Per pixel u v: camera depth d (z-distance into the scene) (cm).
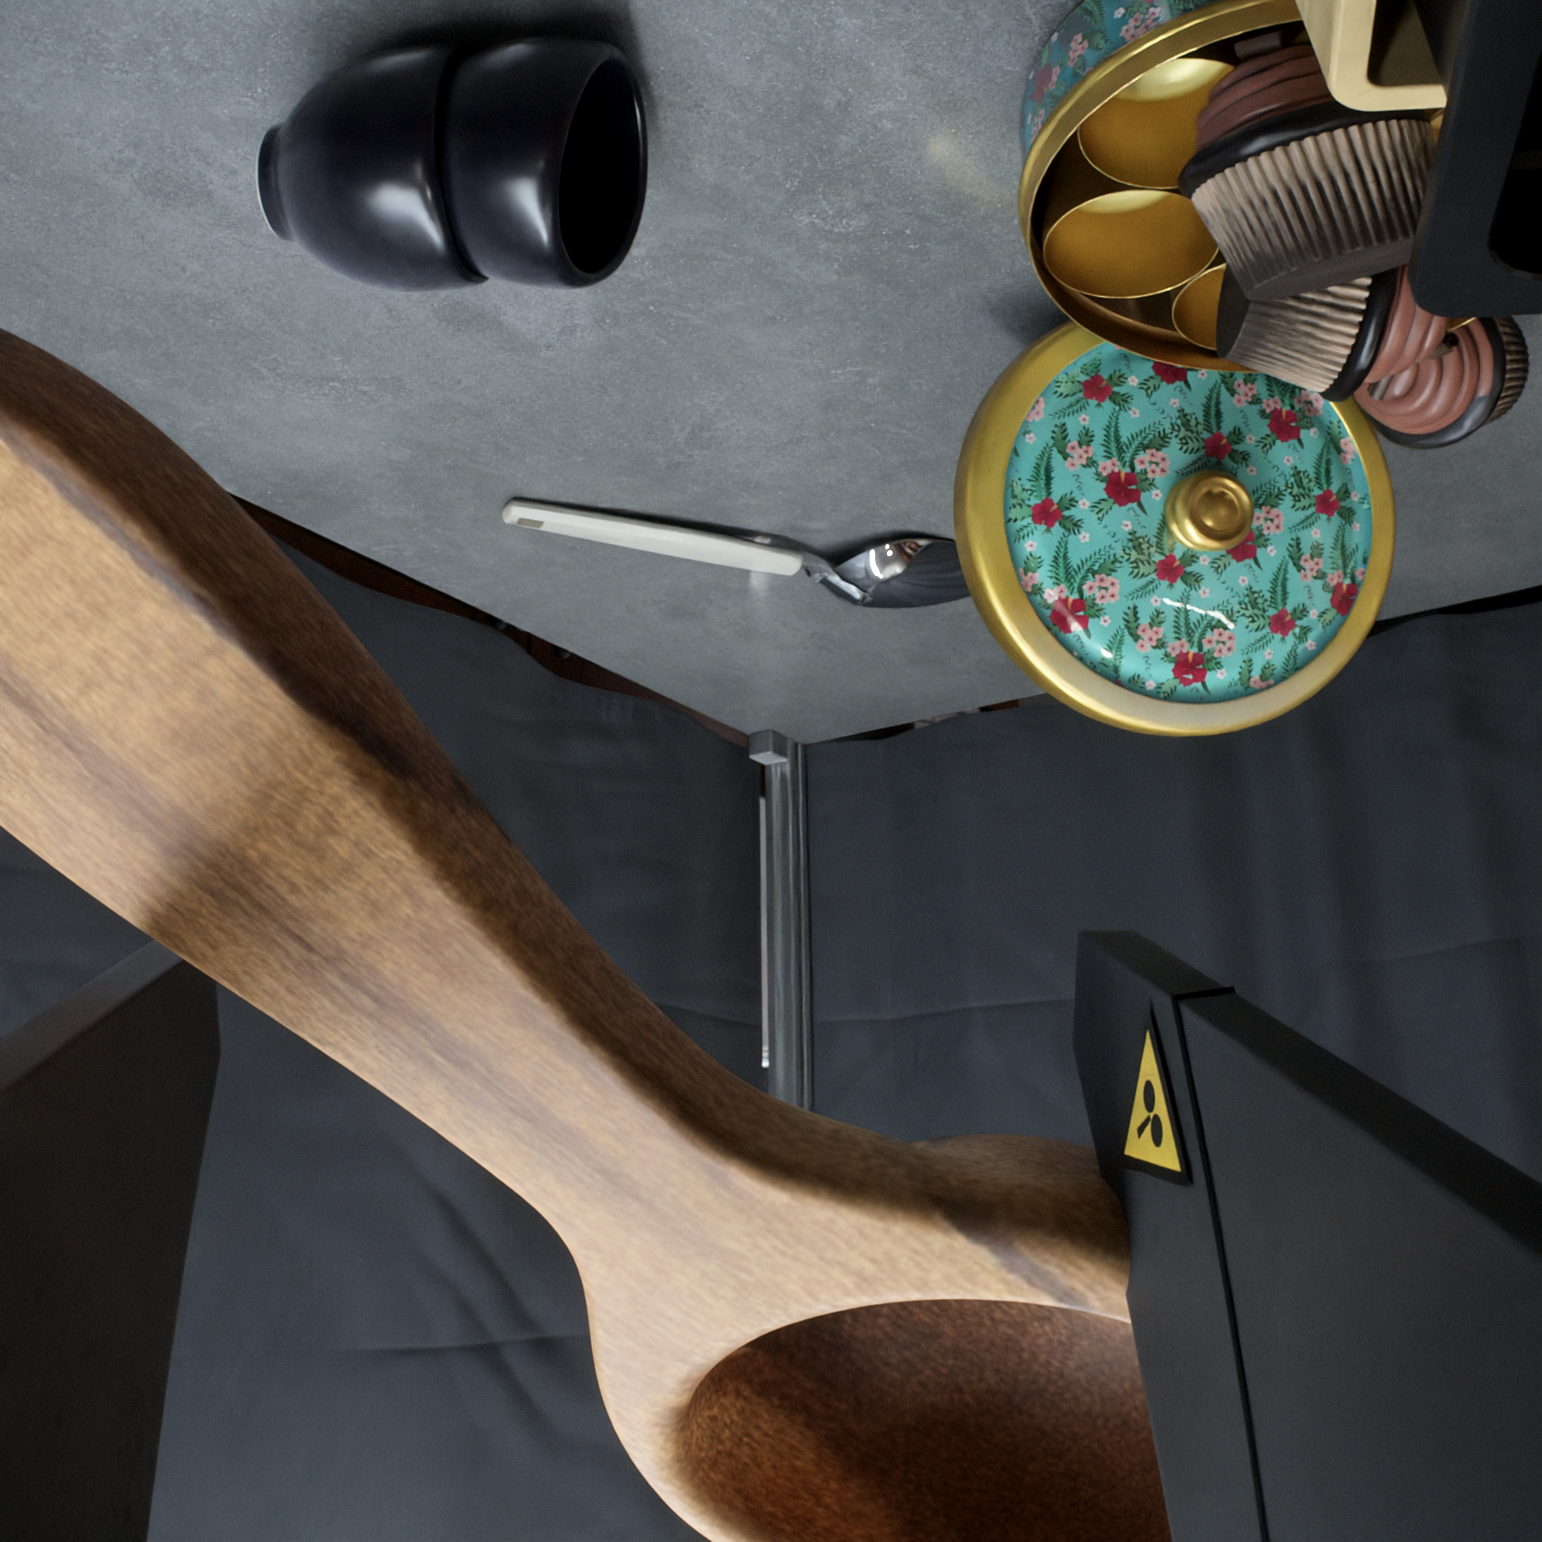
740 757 96.0
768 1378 13.1
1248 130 29.6
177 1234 9.3
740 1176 9.6
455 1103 9.6
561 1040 9.2
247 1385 54.5
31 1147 7.0
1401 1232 5.9
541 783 80.4
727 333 51.7
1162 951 10.3
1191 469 48.4
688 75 39.0
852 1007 89.1
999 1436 13.4
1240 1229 7.7
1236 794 80.9
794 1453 13.0
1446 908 71.2
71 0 34.3
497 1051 9.3
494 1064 9.4
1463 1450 5.2
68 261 45.7
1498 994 67.8
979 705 89.3
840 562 70.1
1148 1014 9.3
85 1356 7.4
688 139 41.7
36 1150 7.1
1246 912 78.3
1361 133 29.1
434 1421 61.1
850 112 40.5
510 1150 9.8
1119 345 44.1
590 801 83.1
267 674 8.1
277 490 62.2
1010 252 47.0
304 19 36.0
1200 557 48.7
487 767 74.7
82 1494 7.0
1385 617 76.1
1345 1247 6.4
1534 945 68.3
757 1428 12.9
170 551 7.8
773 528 66.7
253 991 9.4
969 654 81.4
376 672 8.8
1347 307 35.2
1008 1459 13.2
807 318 50.8
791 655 81.4
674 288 49.0
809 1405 13.3
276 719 8.2
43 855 9.1
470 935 8.8
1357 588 50.0
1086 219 43.6
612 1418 11.3
